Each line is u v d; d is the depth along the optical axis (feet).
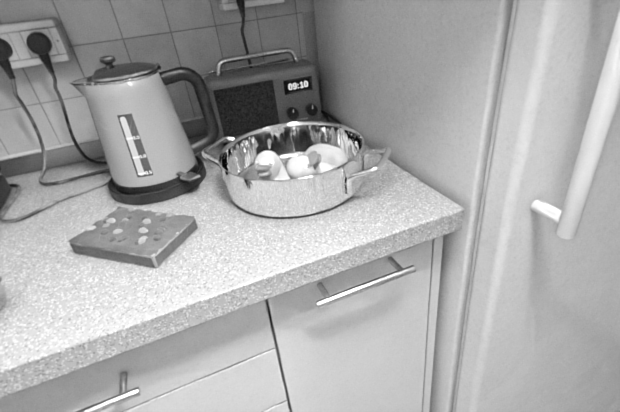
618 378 3.349
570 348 2.700
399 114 2.356
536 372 2.674
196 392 2.018
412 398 2.903
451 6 1.743
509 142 1.655
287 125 2.590
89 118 2.943
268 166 2.034
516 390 2.687
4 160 2.853
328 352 2.285
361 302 2.194
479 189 1.937
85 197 2.506
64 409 1.752
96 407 1.642
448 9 1.764
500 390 2.593
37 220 2.312
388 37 2.243
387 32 2.238
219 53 3.070
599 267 2.320
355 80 2.752
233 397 2.145
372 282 1.950
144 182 2.302
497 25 1.553
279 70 2.826
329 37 2.944
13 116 2.766
